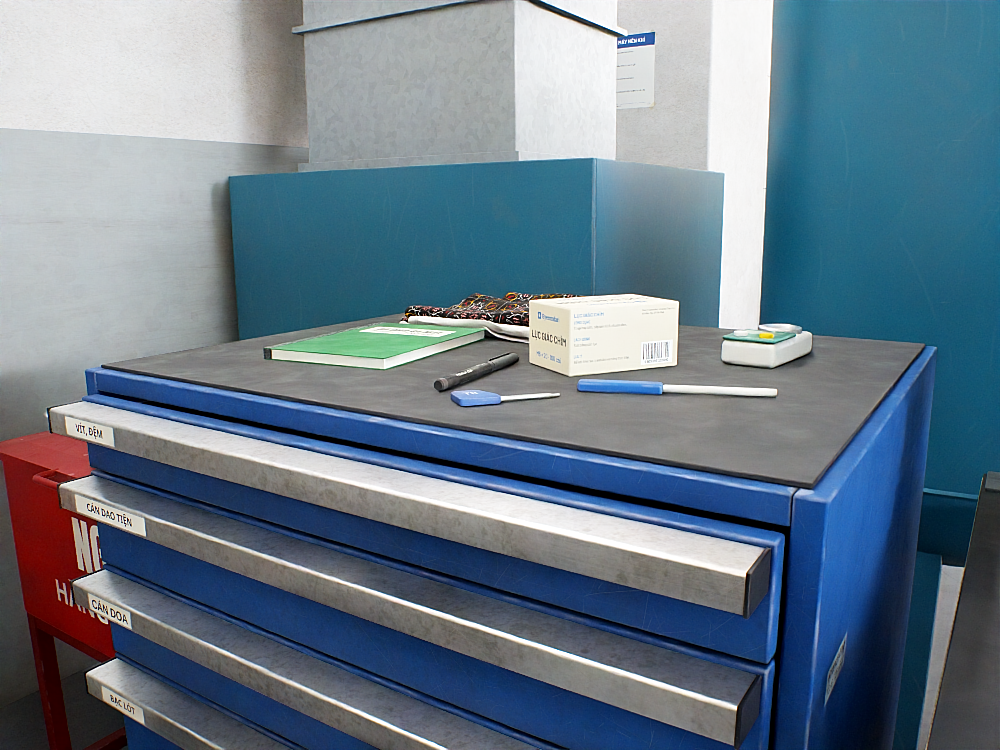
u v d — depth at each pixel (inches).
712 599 16.40
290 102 96.25
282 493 23.19
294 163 97.82
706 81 126.08
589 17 76.19
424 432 22.67
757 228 153.75
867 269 52.63
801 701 17.96
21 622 75.07
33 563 53.98
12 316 71.82
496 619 20.31
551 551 18.39
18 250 71.65
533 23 69.65
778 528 19.29
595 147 81.44
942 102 47.87
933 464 51.59
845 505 18.66
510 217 67.17
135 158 80.33
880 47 49.88
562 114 75.33
